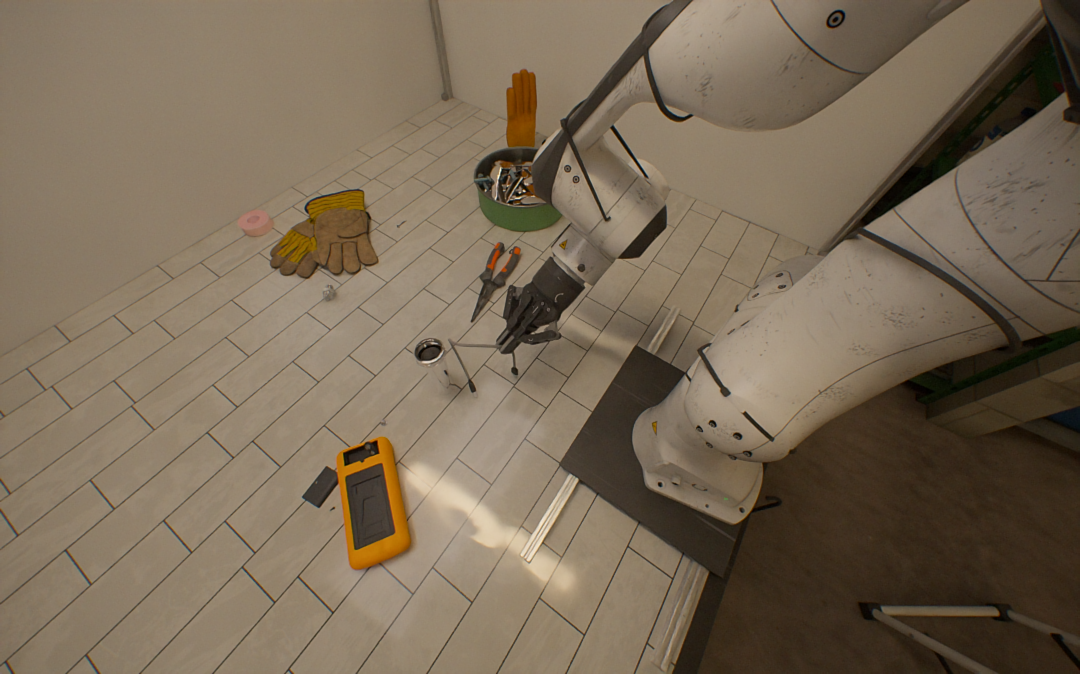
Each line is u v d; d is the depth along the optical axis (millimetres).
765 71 241
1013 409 1310
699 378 350
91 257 775
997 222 192
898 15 198
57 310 772
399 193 1043
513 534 607
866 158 798
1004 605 1163
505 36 1064
